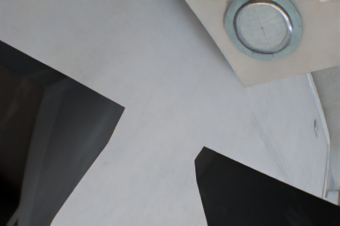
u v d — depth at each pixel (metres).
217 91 0.470
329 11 0.242
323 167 1.232
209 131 0.432
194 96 0.417
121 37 0.323
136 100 0.327
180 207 0.354
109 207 0.271
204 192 0.087
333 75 1.099
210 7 0.349
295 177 0.775
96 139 0.056
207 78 0.453
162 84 0.367
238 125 0.510
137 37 0.344
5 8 0.204
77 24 0.275
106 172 0.278
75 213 0.238
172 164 0.357
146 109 0.338
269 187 0.059
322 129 1.302
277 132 0.677
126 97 0.316
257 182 0.065
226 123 0.476
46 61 0.241
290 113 0.802
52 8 0.250
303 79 1.058
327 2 0.234
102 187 0.270
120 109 0.071
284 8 0.276
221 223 0.070
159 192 0.330
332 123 1.351
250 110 0.562
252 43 0.357
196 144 0.402
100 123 0.051
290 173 0.734
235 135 0.495
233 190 0.073
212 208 0.078
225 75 0.502
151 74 0.354
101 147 0.073
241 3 0.308
